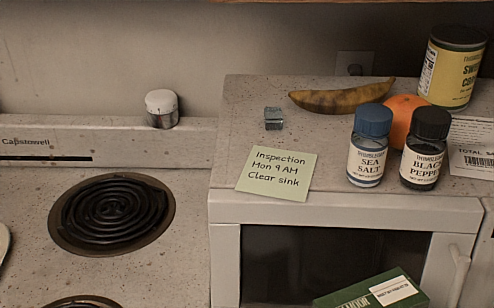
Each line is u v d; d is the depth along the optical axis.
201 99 1.136
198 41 1.063
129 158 1.145
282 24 1.039
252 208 0.698
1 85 1.129
